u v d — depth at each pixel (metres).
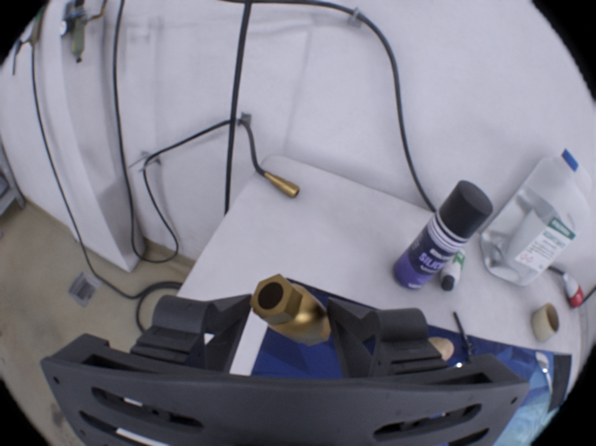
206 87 0.559
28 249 1.007
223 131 0.636
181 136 0.682
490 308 0.426
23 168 0.869
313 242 0.455
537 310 0.419
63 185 0.785
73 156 0.636
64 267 1.028
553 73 0.267
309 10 0.389
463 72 0.376
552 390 0.284
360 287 0.413
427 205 0.610
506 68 0.329
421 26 0.348
